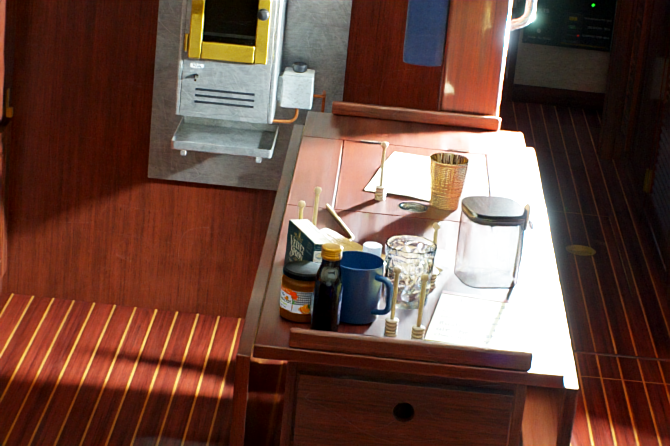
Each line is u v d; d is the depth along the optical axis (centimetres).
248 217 458.4
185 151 427.9
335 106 384.6
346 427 270.3
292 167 356.4
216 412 412.8
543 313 288.0
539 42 690.4
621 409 435.2
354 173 347.9
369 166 353.1
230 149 427.1
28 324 449.6
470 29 380.0
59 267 464.7
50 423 398.5
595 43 689.6
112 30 444.1
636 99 607.9
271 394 356.0
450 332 275.5
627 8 618.4
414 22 380.4
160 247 461.9
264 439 344.1
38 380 419.1
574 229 560.2
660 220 531.6
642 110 593.7
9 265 465.1
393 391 268.1
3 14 423.7
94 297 467.0
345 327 274.9
